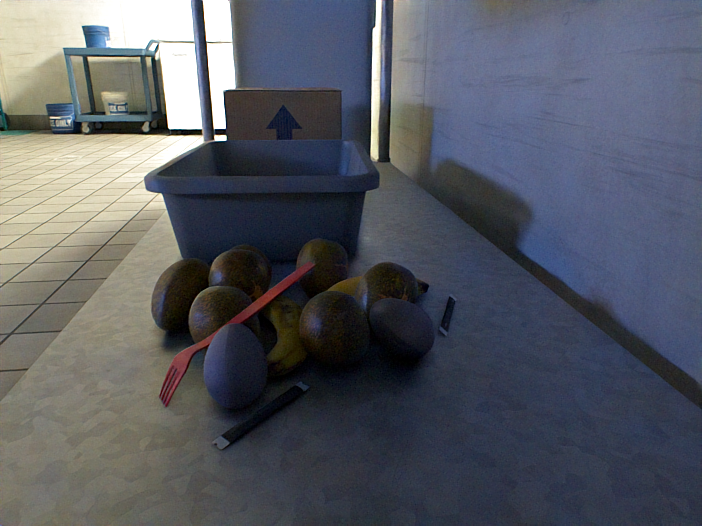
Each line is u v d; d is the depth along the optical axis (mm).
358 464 411
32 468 406
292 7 1749
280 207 806
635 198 635
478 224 1162
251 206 802
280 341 541
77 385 515
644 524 357
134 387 512
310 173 1234
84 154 3614
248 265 593
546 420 464
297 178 771
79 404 485
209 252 835
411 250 918
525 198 928
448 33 1316
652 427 456
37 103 5179
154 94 5289
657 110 592
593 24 706
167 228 1046
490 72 1061
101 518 360
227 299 527
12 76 5071
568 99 775
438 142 1439
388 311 544
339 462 413
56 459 415
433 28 1443
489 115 1075
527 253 929
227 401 460
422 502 375
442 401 491
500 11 1001
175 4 5041
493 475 400
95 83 5185
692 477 399
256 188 769
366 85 1865
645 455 422
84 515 363
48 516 362
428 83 1514
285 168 1229
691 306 553
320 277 672
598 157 707
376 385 516
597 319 724
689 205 550
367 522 358
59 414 471
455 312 677
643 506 372
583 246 752
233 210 804
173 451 425
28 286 1347
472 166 1185
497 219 1056
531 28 881
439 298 720
